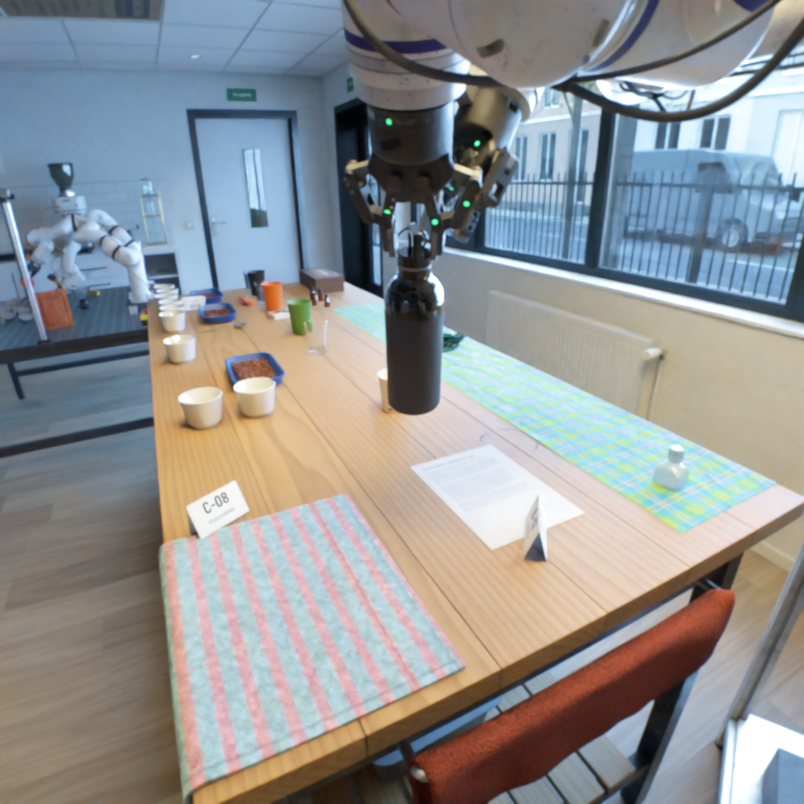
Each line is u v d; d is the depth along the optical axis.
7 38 3.163
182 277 4.678
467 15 0.216
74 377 3.975
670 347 2.157
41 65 3.945
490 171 0.534
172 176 4.873
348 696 0.461
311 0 2.925
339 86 4.801
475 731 0.507
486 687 0.490
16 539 2.104
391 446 0.915
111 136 4.514
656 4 0.254
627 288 2.352
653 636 0.612
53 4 2.691
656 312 2.186
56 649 1.583
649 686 0.632
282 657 0.501
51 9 2.765
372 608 0.561
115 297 3.290
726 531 0.671
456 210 0.483
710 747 1.261
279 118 5.181
